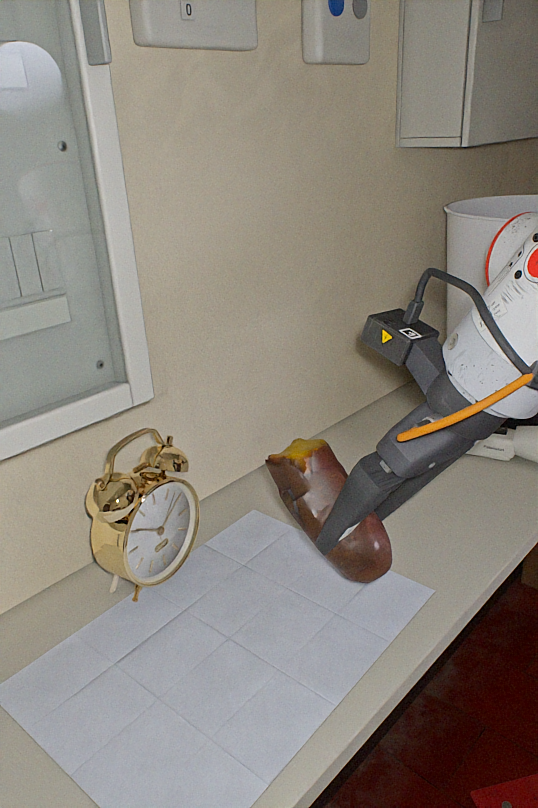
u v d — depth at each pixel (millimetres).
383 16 804
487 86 819
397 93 862
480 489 777
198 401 740
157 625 591
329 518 518
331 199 821
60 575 658
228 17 603
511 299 379
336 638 567
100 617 604
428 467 459
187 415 732
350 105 802
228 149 676
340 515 500
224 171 680
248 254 738
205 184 666
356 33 732
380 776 1327
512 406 407
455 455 490
